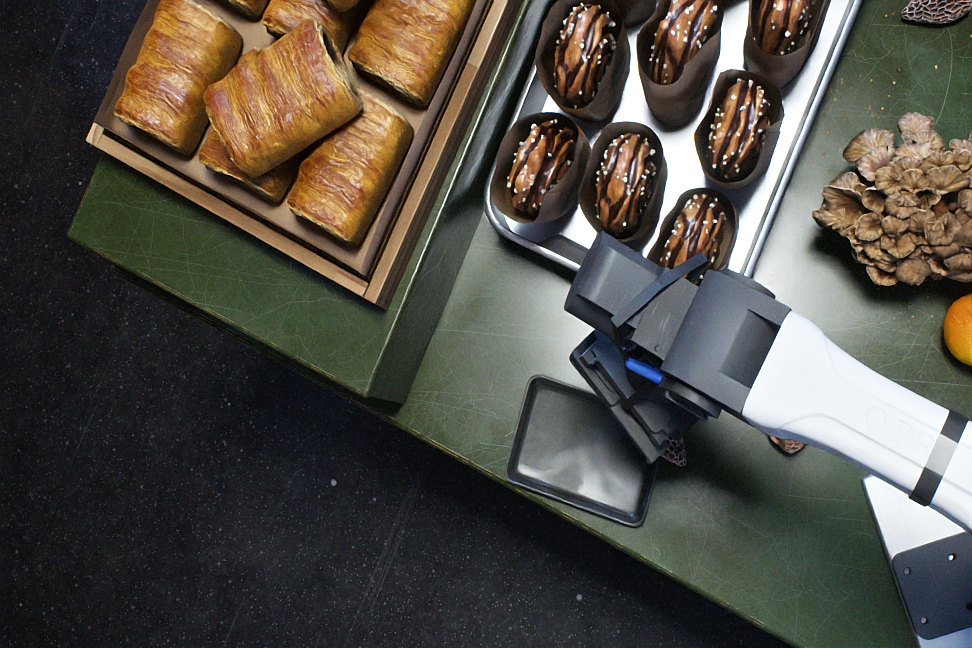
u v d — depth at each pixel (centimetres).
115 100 105.4
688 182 117.1
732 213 116.1
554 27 106.2
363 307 105.7
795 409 71.4
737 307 73.8
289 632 212.0
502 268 119.4
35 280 226.0
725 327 73.8
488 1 103.1
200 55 101.4
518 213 110.4
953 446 67.7
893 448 69.0
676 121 115.2
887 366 112.8
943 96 114.5
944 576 107.8
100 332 223.1
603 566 204.6
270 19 100.2
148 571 217.1
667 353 76.8
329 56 94.6
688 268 79.7
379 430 213.0
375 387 106.3
